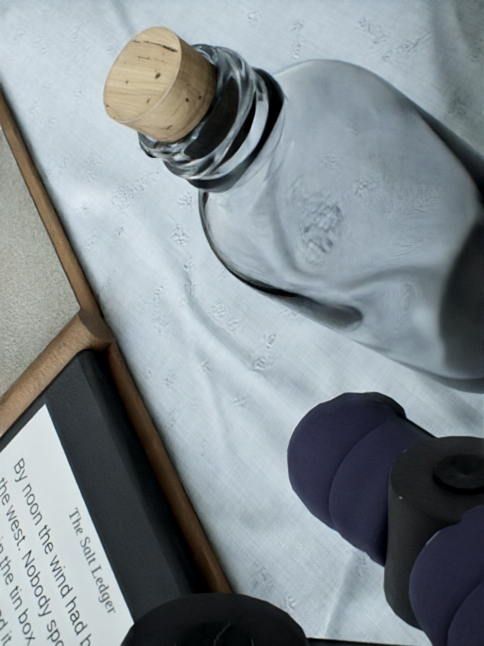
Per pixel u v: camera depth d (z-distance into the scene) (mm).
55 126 378
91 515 298
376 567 256
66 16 393
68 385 318
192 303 315
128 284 333
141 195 341
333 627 258
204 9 348
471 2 286
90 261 346
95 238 348
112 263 340
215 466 293
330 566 264
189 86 182
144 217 337
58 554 301
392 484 105
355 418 114
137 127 185
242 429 291
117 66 190
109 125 360
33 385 327
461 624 94
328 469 112
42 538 307
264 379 292
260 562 276
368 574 257
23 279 357
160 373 315
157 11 362
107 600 286
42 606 299
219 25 342
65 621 292
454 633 95
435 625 98
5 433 330
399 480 105
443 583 98
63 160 369
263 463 284
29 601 303
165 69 182
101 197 352
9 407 330
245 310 302
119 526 291
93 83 372
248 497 284
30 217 364
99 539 294
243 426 291
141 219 338
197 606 81
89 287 339
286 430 283
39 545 307
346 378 276
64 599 295
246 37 333
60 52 389
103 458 301
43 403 322
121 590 284
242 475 287
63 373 321
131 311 329
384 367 271
